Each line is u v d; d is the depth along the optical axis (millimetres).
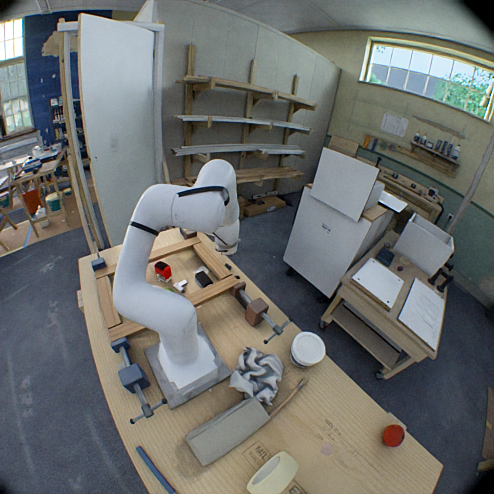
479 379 977
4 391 666
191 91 1617
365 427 384
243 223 2580
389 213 1473
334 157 1116
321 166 1213
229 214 482
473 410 777
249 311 607
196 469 304
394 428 334
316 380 501
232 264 852
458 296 1899
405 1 836
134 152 1484
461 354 1224
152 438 343
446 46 1105
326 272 1497
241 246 2199
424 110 1823
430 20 900
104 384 416
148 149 1623
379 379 1116
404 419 881
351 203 1134
